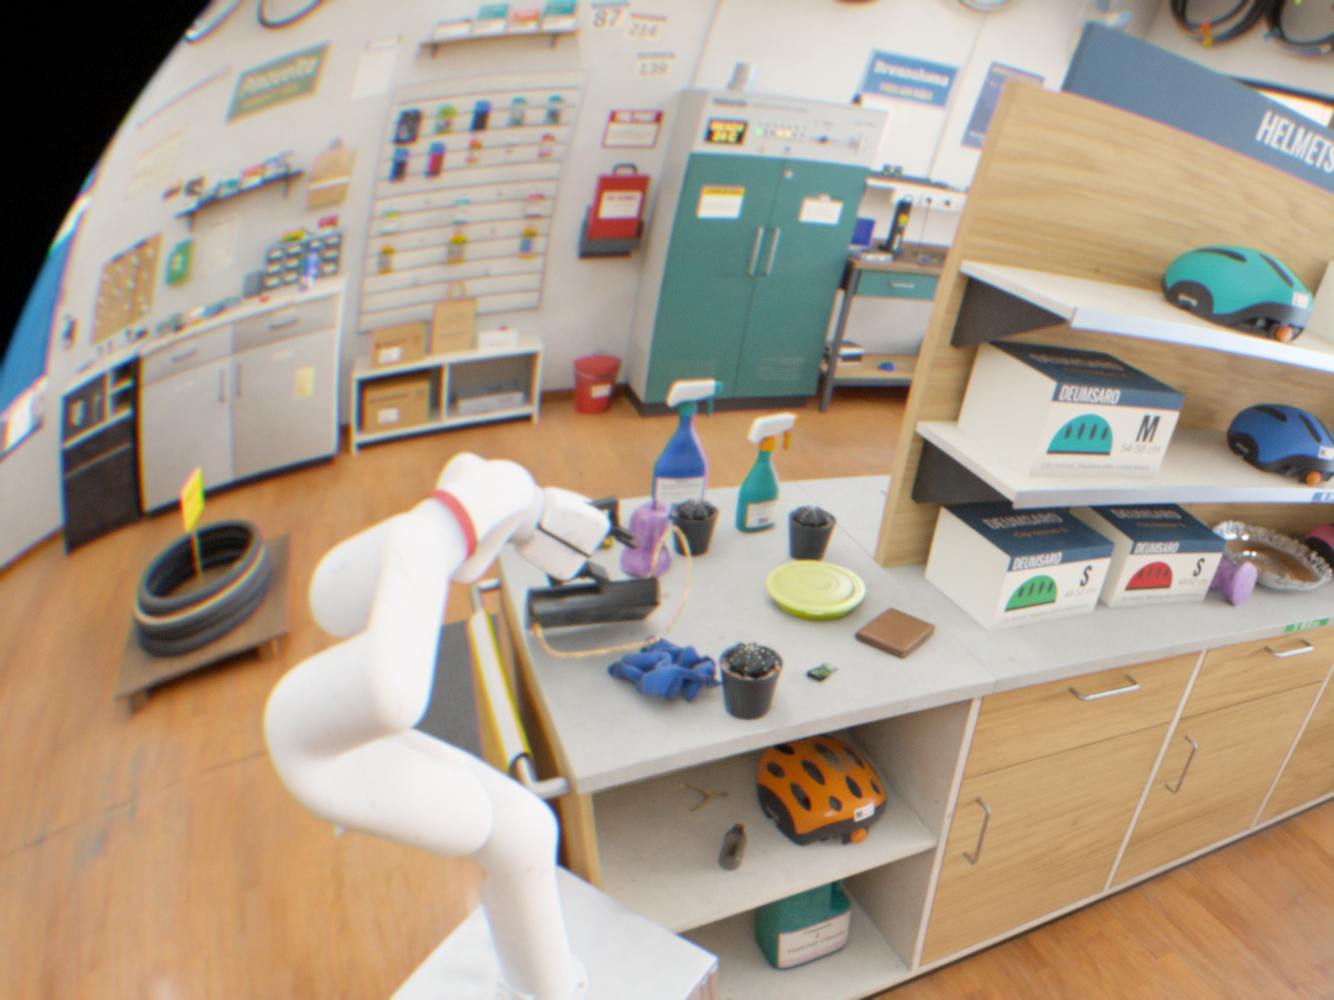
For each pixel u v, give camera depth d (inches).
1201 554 71.25
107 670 52.37
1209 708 80.46
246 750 61.13
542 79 96.71
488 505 26.87
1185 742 81.42
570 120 107.86
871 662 53.27
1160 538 67.82
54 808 36.39
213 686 63.32
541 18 86.47
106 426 51.80
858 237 167.16
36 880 29.88
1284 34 153.21
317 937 53.45
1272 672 84.32
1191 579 72.56
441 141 90.00
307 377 89.20
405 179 89.55
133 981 36.63
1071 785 72.90
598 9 93.70
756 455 152.82
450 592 93.83
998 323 50.26
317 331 85.73
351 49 57.55
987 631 60.41
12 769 30.74
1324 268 71.93
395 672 19.22
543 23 85.05
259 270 74.49
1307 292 56.24
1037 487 52.77
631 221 130.65
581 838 42.34
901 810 66.17
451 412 126.05
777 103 123.00
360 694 18.35
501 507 27.57
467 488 26.06
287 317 78.52
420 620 20.66
